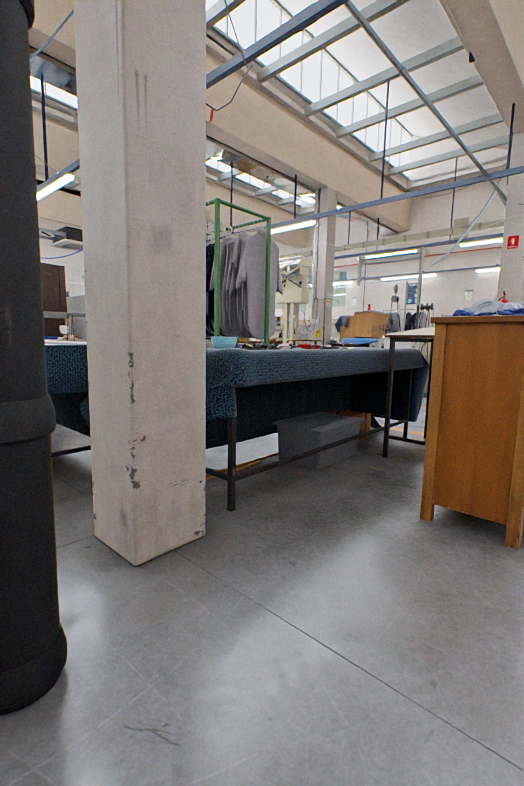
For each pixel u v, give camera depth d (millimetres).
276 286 3578
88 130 1420
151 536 1506
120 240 1338
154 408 1456
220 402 1829
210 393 1812
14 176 788
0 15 744
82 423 2758
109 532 1587
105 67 1308
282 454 2791
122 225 1322
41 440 890
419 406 3563
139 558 1477
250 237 3266
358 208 6775
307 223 7473
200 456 1644
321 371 2334
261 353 1952
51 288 4855
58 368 2222
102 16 1293
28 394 849
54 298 4893
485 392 1690
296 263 7660
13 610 872
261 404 2907
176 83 1381
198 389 1599
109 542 1595
